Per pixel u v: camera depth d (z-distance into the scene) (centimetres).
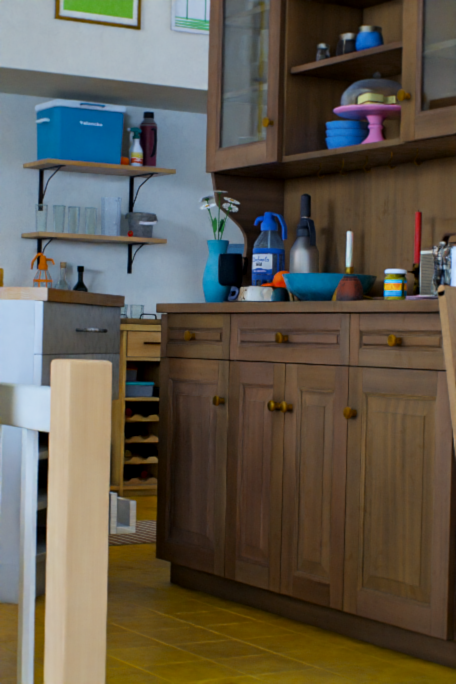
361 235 488.6
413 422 390.8
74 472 152.2
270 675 371.6
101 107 778.0
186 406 491.1
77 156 772.6
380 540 401.7
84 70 725.8
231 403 467.2
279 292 473.7
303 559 432.9
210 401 478.8
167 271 830.8
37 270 793.3
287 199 525.9
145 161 806.1
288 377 440.6
